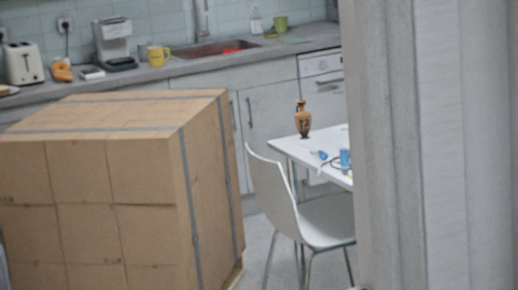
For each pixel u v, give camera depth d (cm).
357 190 169.3
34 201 361.1
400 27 100.6
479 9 102.3
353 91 162.8
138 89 455.7
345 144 353.9
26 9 480.6
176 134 345.7
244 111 482.6
